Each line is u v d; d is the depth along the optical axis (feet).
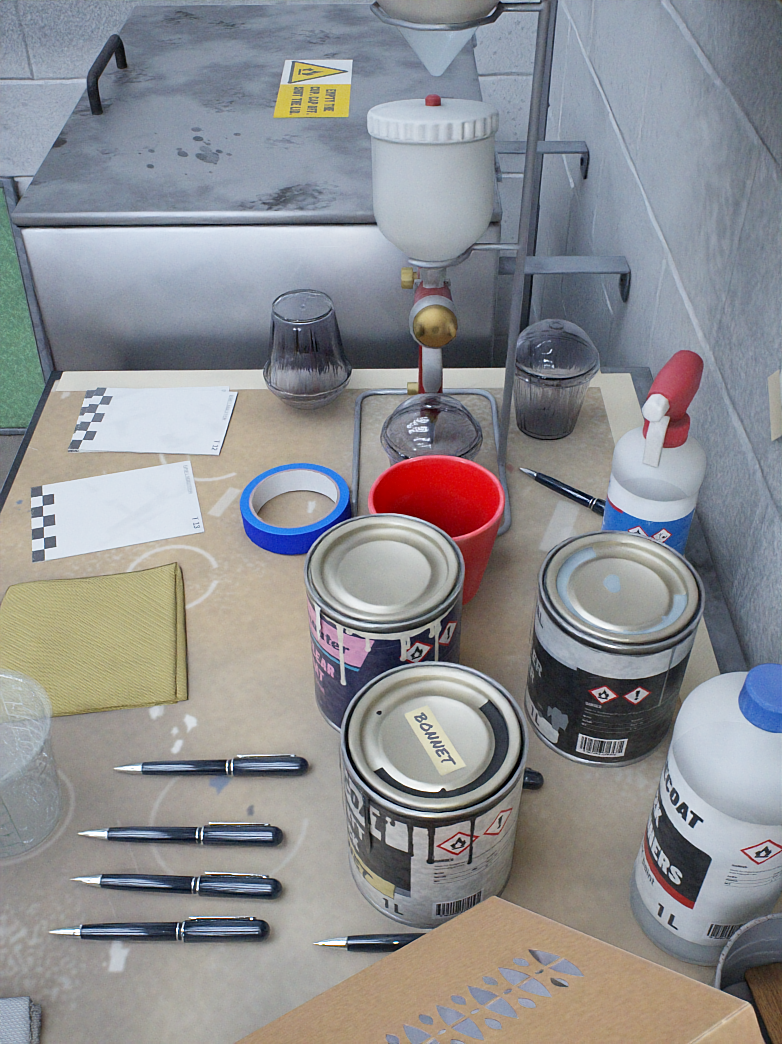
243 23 4.947
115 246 3.559
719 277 3.066
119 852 2.304
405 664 2.313
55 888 2.241
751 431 2.815
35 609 2.812
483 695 2.096
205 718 2.573
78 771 2.460
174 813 2.376
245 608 2.846
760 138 2.734
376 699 2.083
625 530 2.658
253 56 4.606
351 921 2.184
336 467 3.292
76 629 2.775
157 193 3.589
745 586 2.874
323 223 3.531
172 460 3.321
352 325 3.777
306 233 3.532
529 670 2.501
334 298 3.702
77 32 6.556
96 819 2.365
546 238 6.566
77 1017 2.040
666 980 1.391
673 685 2.331
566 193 5.751
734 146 2.919
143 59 4.586
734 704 1.768
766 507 2.718
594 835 2.330
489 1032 1.443
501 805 1.946
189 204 3.525
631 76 4.174
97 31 6.553
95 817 2.369
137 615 2.808
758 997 1.907
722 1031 1.242
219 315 3.745
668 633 2.192
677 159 3.503
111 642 2.740
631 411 3.503
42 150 7.067
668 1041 1.249
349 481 3.241
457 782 1.952
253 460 3.319
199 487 3.223
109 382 3.641
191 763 2.435
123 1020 2.035
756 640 2.788
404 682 2.115
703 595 2.280
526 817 2.365
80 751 2.502
